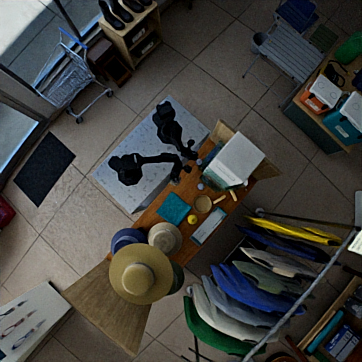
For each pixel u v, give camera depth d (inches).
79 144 96.66
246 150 37.97
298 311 40.47
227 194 65.07
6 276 94.17
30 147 97.24
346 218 92.15
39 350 91.86
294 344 82.75
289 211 93.05
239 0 99.16
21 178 96.38
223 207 64.90
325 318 81.57
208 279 61.25
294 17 79.45
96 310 40.84
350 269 86.61
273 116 95.43
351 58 76.78
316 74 81.53
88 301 41.47
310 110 80.76
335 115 71.40
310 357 80.76
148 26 84.38
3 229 95.44
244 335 39.32
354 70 81.31
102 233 94.32
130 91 97.45
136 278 40.16
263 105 95.79
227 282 49.92
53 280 93.63
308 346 80.12
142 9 72.87
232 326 42.06
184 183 65.51
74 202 95.31
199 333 42.91
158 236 57.88
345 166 93.46
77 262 93.86
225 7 99.06
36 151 96.88
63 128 97.29
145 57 98.27
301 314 84.81
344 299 81.80
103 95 97.67
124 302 50.98
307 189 93.36
